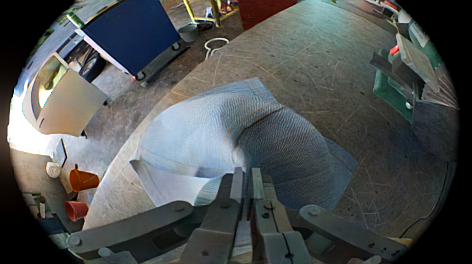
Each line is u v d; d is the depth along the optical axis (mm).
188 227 51
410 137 155
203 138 110
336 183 126
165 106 212
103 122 1306
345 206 147
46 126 857
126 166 192
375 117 174
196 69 226
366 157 161
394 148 157
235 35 1451
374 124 172
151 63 1460
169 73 1367
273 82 205
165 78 1352
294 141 117
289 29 242
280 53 221
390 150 157
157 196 174
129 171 189
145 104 1289
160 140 153
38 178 785
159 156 156
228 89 205
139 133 204
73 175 930
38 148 1480
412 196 124
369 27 243
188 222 51
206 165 128
